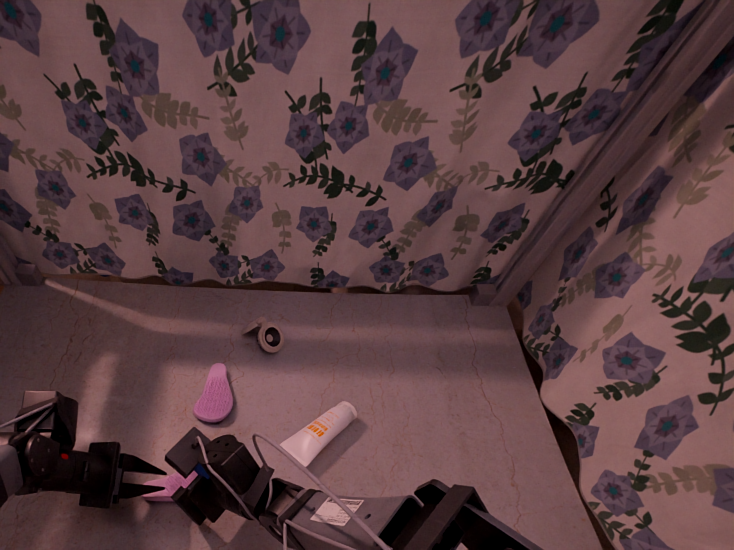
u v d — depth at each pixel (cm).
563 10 62.9
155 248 95.9
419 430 81.7
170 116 72.6
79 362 89.3
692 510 60.0
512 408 84.5
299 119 73.0
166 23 63.8
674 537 62.5
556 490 75.8
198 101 71.4
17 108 74.3
